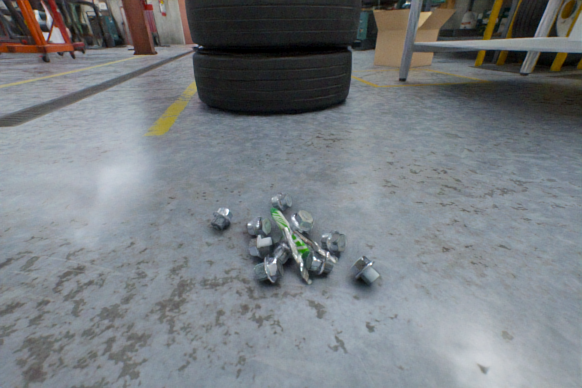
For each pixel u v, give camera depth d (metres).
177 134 0.979
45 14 5.179
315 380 0.284
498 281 0.394
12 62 3.319
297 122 1.088
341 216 0.536
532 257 0.435
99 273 0.414
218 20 1.028
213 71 1.144
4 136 0.971
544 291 0.380
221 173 0.704
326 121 1.096
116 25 8.316
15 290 0.390
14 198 0.607
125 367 0.298
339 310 0.356
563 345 0.317
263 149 0.843
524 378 0.287
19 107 1.349
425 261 0.429
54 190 0.636
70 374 0.293
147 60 3.700
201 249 0.458
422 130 0.988
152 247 0.463
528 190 0.614
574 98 1.376
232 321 0.343
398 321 0.341
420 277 0.402
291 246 0.409
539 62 2.334
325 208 0.561
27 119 1.169
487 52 3.659
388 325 0.337
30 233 0.500
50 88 1.817
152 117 1.182
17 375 0.295
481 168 0.714
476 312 0.351
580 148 0.820
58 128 1.054
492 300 0.367
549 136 0.915
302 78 1.113
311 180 0.666
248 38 1.024
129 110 1.295
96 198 0.603
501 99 1.401
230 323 0.341
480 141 0.885
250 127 1.038
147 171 0.719
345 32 1.123
